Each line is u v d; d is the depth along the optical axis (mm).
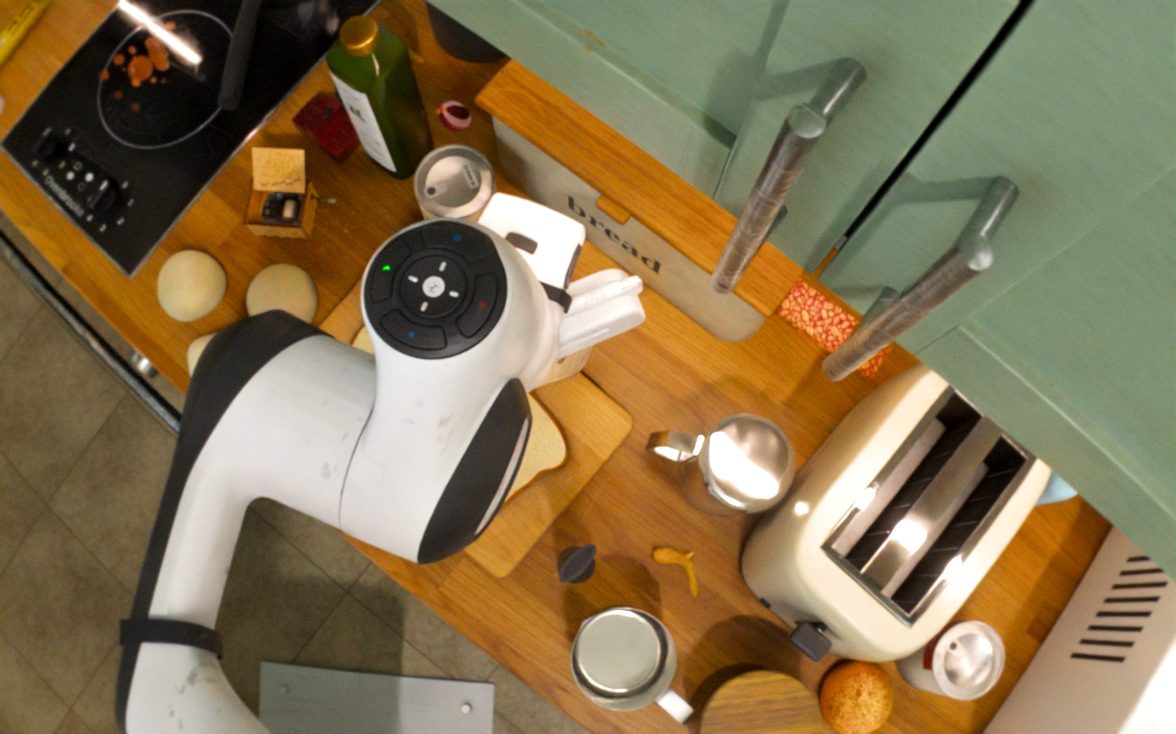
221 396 496
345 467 493
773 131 382
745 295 839
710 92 407
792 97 351
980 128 288
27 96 1027
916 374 812
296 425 494
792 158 297
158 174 1004
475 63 1046
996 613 950
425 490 490
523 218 623
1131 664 727
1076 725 745
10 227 1932
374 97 830
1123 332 333
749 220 356
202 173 1006
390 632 1804
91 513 1821
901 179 347
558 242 620
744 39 354
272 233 988
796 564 769
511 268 479
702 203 853
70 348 1885
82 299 1906
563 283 618
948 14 254
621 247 953
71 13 1051
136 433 1857
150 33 1039
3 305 1897
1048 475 787
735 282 428
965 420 827
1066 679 825
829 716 905
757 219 351
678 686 928
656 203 852
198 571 483
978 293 375
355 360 520
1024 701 875
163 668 451
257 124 1019
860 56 301
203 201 1006
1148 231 276
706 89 407
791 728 826
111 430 1856
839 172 374
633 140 482
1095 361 365
